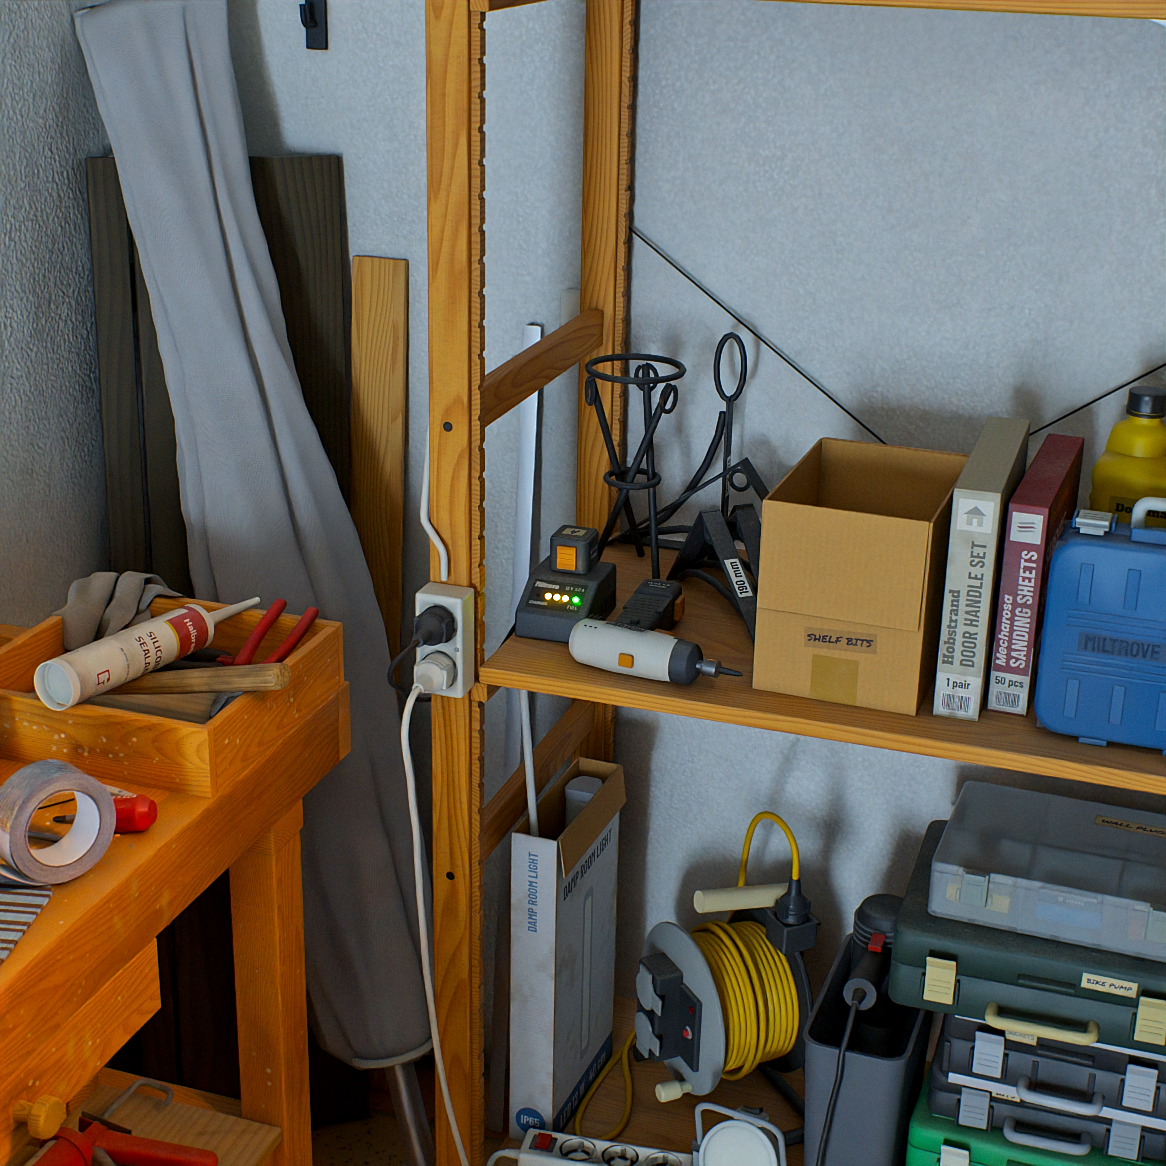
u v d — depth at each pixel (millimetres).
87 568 2482
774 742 2535
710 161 2302
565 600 2105
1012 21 2136
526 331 2434
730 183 2303
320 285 2468
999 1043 2063
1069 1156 2101
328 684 2048
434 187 1867
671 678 1986
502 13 2326
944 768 2468
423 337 2506
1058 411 2264
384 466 2549
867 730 1913
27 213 2256
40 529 2370
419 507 2593
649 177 2334
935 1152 2147
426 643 1949
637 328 2404
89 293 2400
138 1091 2180
